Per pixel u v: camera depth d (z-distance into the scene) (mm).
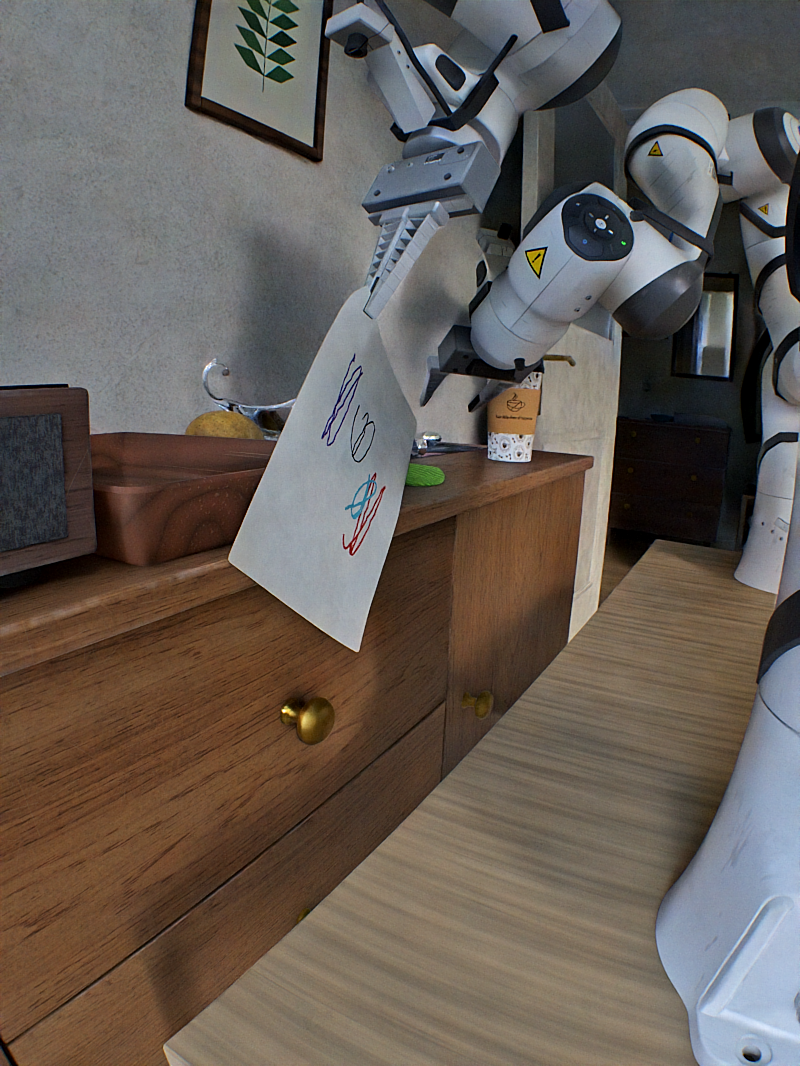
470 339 644
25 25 487
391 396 486
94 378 698
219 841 380
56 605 256
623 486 3920
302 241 978
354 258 1111
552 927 282
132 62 620
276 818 433
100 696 288
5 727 242
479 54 429
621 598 810
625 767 426
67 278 635
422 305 1356
